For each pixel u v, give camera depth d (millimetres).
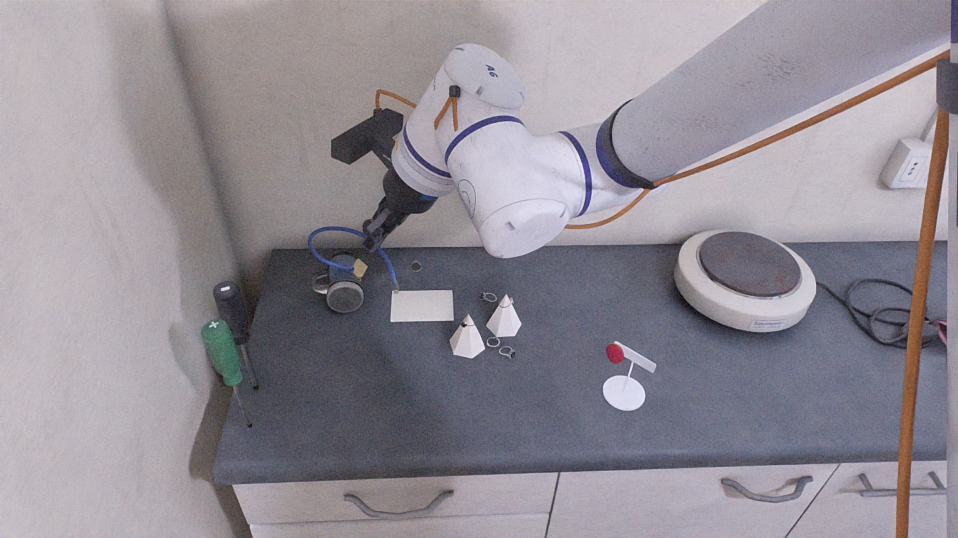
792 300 995
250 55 913
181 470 893
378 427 877
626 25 916
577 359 978
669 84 571
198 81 934
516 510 993
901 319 1066
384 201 877
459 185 708
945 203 1169
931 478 981
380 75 944
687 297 1048
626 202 755
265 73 932
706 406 921
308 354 968
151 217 809
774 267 1038
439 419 890
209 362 1008
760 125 520
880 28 391
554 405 914
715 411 915
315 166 1040
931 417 921
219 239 1063
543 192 664
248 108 966
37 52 583
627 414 906
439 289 1083
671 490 980
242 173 1040
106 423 692
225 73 929
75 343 635
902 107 1032
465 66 701
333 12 880
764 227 1181
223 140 999
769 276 1022
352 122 991
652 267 1143
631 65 957
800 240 1208
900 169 1071
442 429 878
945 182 1137
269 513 955
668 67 962
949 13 364
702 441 878
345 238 1141
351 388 924
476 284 1095
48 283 592
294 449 848
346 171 1049
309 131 997
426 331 1011
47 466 588
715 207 1144
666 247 1186
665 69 964
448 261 1137
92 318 667
